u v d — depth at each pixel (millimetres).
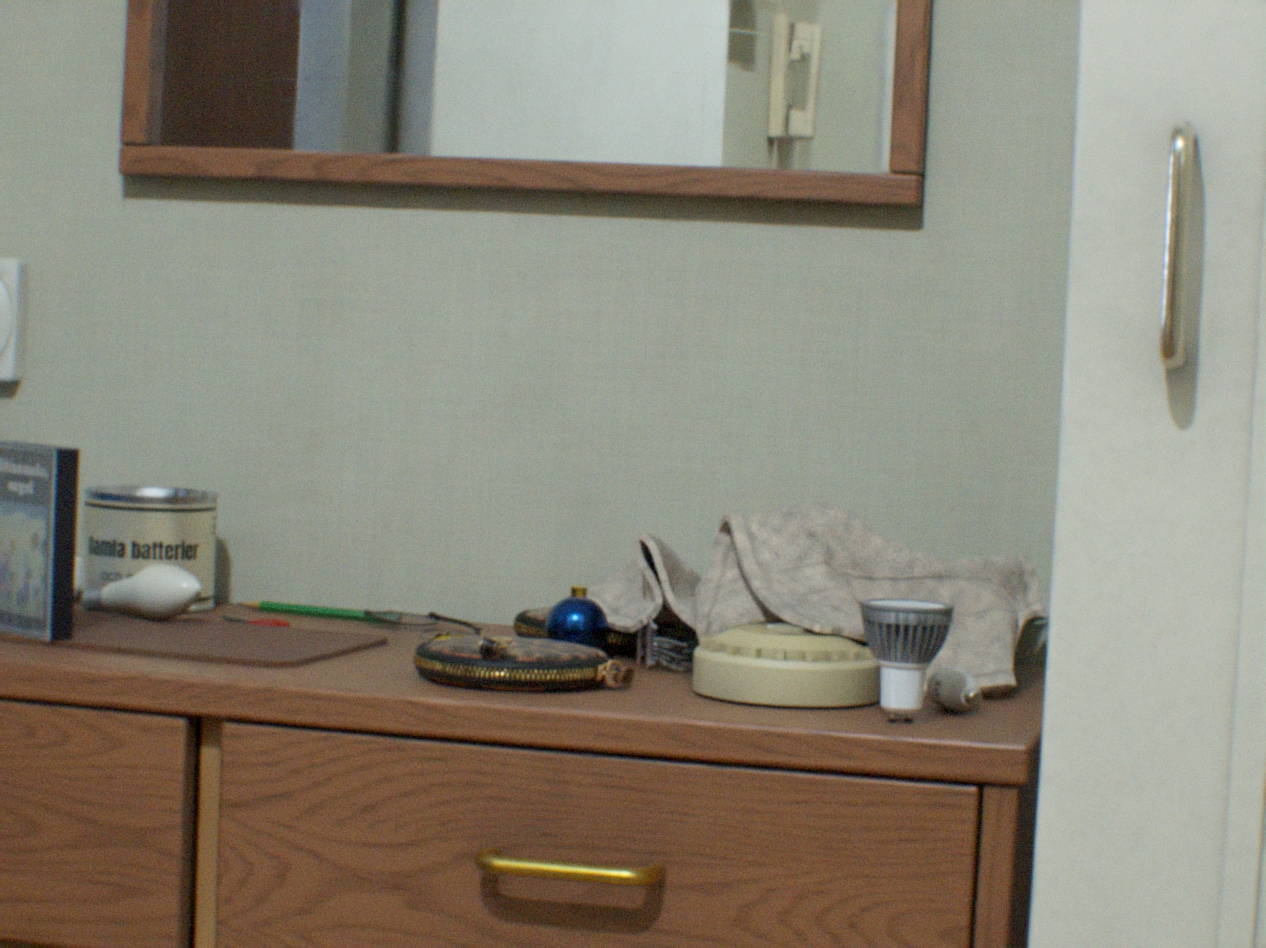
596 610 1809
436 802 1632
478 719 1620
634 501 1987
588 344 1990
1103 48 1313
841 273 1949
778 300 1959
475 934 1630
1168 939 1322
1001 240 1925
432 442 2017
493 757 1624
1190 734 1317
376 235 2020
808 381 1957
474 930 1630
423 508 2020
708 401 1973
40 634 1750
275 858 1655
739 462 1970
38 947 1710
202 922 1686
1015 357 1926
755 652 1652
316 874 1650
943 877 1570
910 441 1943
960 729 1598
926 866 1572
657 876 1588
